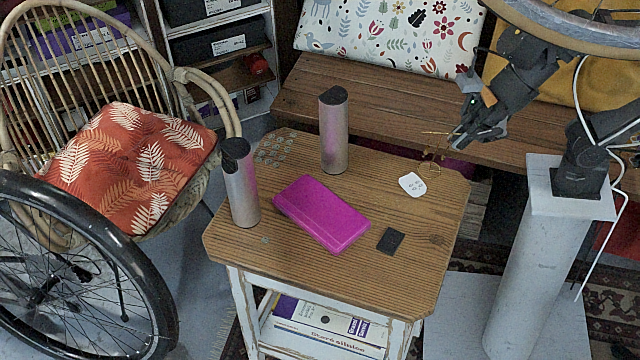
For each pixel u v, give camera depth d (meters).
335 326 1.552
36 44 1.809
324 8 2.046
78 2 1.785
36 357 1.910
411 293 1.233
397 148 2.140
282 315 1.576
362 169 1.445
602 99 1.822
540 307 1.589
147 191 1.718
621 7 1.736
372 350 1.529
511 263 1.552
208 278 2.074
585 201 1.316
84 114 2.253
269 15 2.253
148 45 1.849
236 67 2.493
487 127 1.165
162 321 1.564
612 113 1.221
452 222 1.341
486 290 1.996
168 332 1.573
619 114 1.210
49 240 1.513
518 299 1.588
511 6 0.765
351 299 1.229
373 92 1.991
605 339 1.891
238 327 1.950
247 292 1.455
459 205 1.370
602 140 1.186
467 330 1.909
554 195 1.323
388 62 2.025
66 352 1.856
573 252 1.429
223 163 1.235
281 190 1.411
